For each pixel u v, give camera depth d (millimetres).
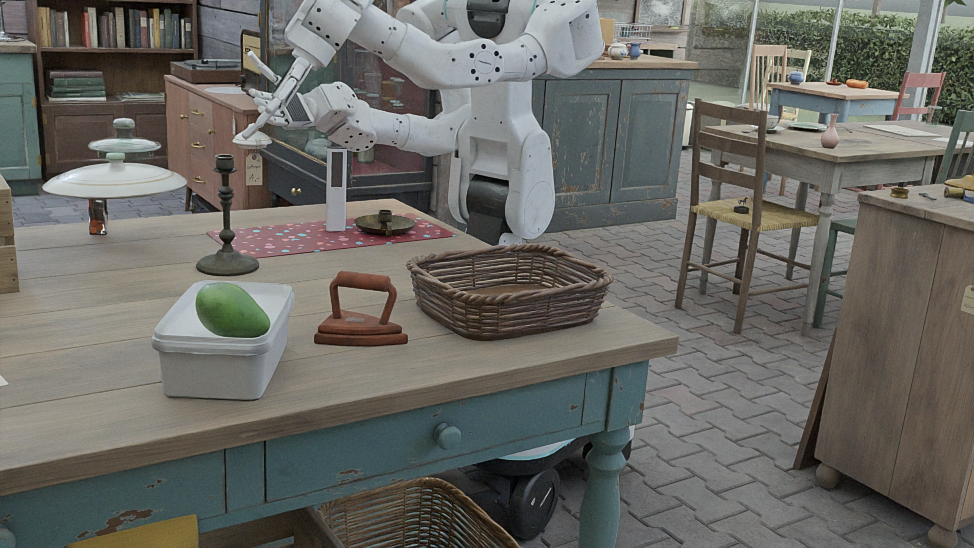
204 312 1156
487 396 1381
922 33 6362
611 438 1556
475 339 1441
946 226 2261
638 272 4564
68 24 5611
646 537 2369
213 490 1183
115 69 5820
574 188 5193
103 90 5593
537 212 2256
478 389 1323
